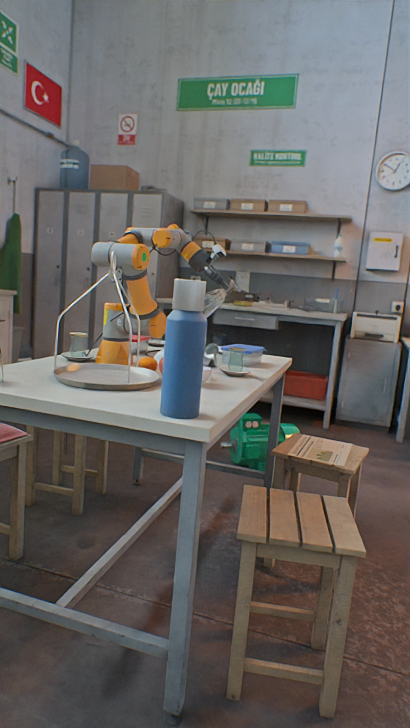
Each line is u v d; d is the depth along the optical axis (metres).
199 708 1.212
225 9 4.302
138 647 1.166
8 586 1.617
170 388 1.062
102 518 2.128
